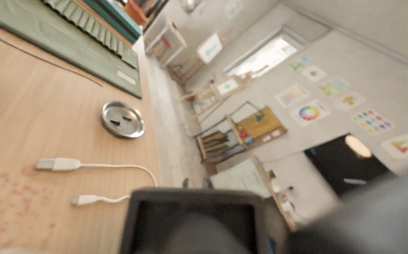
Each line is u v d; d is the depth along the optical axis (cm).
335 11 197.4
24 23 20.4
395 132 142.2
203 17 261.5
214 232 5.3
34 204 12.7
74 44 26.4
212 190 9.8
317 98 190.5
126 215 8.4
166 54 299.3
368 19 167.2
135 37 47.6
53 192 14.1
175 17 247.3
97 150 20.0
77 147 18.0
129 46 46.6
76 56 25.1
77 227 14.3
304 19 238.4
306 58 216.3
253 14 286.0
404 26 142.6
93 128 21.2
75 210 14.8
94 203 16.5
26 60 18.3
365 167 139.1
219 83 219.8
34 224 12.1
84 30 30.0
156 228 9.3
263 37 276.9
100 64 29.7
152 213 9.6
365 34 179.1
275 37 276.9
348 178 143.0
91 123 21.3
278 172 187.1
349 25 190.8
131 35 46.7
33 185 13.2
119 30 44.6
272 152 199.2
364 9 165.2
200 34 286.3
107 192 18.3
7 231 10.9
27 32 19.7
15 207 11.8
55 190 14.3
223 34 274.8
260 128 209.4
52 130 16.7
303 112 194.1
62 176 15.3
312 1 221.4
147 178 24.8
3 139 13.2
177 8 237.2
